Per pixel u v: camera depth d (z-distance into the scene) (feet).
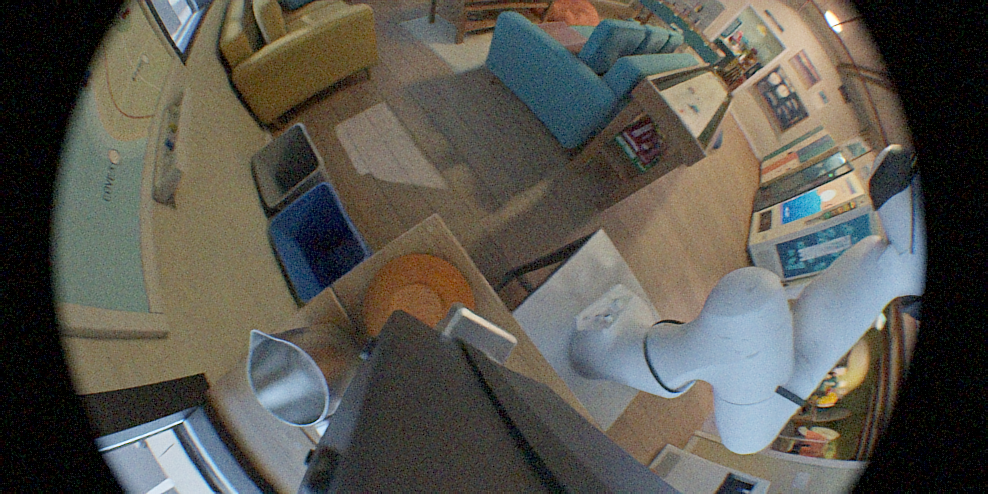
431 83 4.667
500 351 0.242
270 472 0.486
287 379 0.556
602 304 1.574
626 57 2.648
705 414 4.341
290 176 3.071
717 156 7.131
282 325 0.694
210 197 1.204
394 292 0.674
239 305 1.143
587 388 1.448
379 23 4.942
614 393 1.477
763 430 0.319
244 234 1.621
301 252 2.541
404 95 4.458
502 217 4.268
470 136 4.520
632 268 4.650
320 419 0.424
